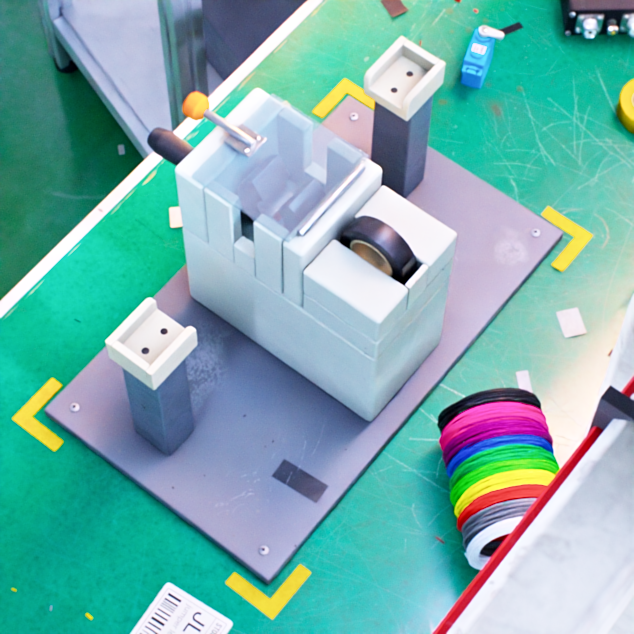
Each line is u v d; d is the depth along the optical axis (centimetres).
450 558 136.3
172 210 152.9
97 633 133.0
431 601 134.5
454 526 137.7
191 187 129.8
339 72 161.0
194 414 141.3
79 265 150.0
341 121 156.6
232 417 141.2
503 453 131.1
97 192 249.8
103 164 252.3
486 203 152.1
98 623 133.4
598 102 159.4
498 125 158.0
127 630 133.2
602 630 26.2
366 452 139.6
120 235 151.7
